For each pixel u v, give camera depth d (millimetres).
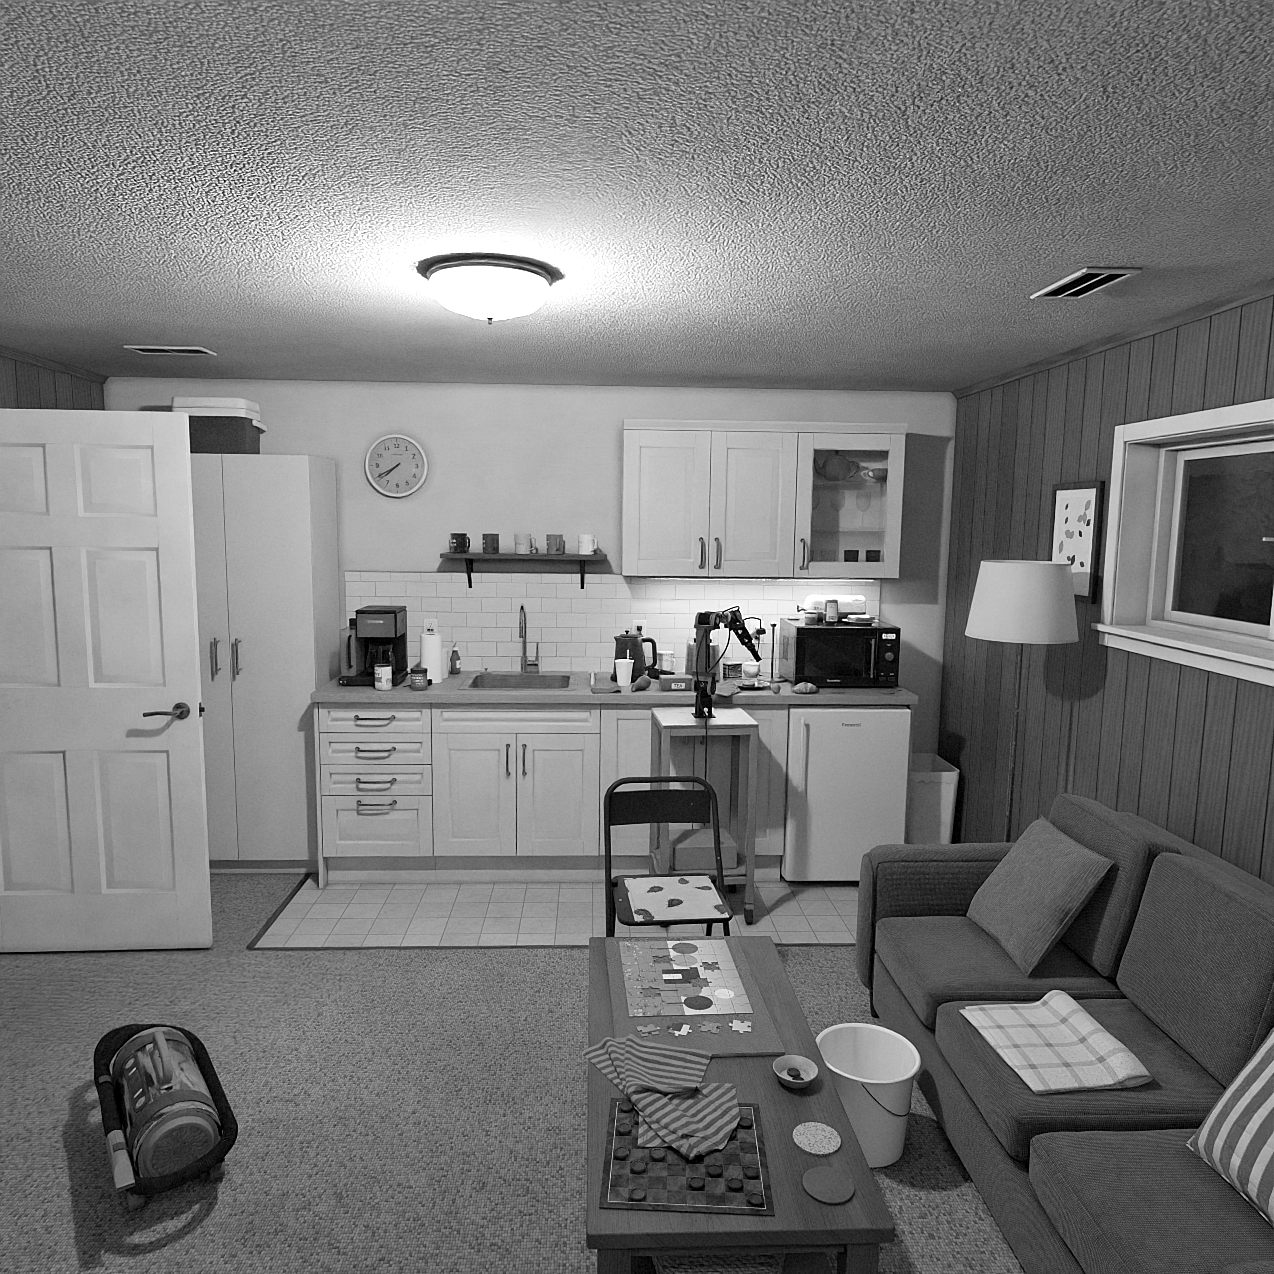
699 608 4643
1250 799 2520
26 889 3477
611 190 1822
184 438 3311
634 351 3567
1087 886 2550
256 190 1846
